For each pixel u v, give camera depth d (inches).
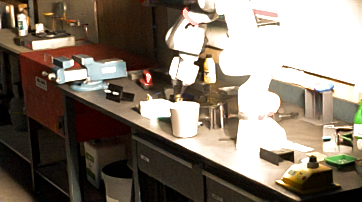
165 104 171.07
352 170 135.32
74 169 209.28
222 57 146.17
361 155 142.25
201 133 159.03
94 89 196.67
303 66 169.79
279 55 147.74
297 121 163.69
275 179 133.01
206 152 147.82
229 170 139.28
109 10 249.65
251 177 134.42
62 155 264.21
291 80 175.86
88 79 196.12
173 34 165.88
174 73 174.37
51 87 223.84
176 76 174.13
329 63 162.59
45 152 268.04
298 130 157.90
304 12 167.06
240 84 192.48
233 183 141.07
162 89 194.14
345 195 128.83
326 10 161.14
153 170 169.05
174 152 158.69
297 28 169.74
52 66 222.73
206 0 152.34
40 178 258.63
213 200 149.89
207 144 152.25
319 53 164.80
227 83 196.76
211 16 160.09
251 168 138.58
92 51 240.13
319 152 144.85
